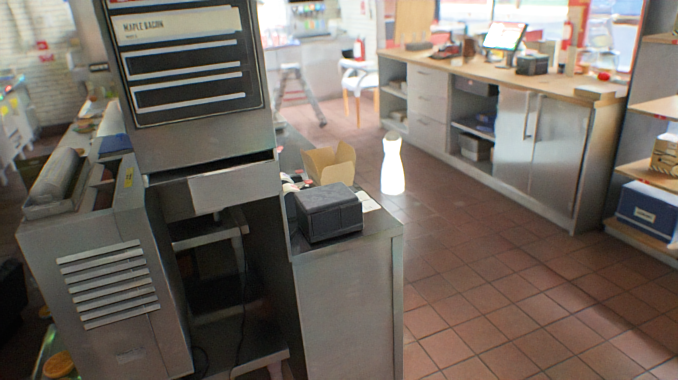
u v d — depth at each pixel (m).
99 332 1.135
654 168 2.552
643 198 2.548
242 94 0.995
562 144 2.695
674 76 2.518
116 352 1.177
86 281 1.071
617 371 1.846
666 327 2.047
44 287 1.037
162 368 1.253
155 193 1.429
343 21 6.709
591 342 2.003
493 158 3.667
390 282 1.428
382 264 1.384
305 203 1.263
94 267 1.065
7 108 4.768
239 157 1.134
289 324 1.579
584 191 2.671
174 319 1.207
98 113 2.949
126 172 1.270
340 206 1.277
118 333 1.158
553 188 2.842
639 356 1.908
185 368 1.284
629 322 2.099
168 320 1.201
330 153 1.732
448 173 3.847
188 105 0.968
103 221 1.032
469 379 1.871
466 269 2.577
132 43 0.872
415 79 4.144
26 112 5.354
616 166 2.625
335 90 6.517
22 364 2.127
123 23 0.857
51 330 1.515
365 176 3.917
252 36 0.964
